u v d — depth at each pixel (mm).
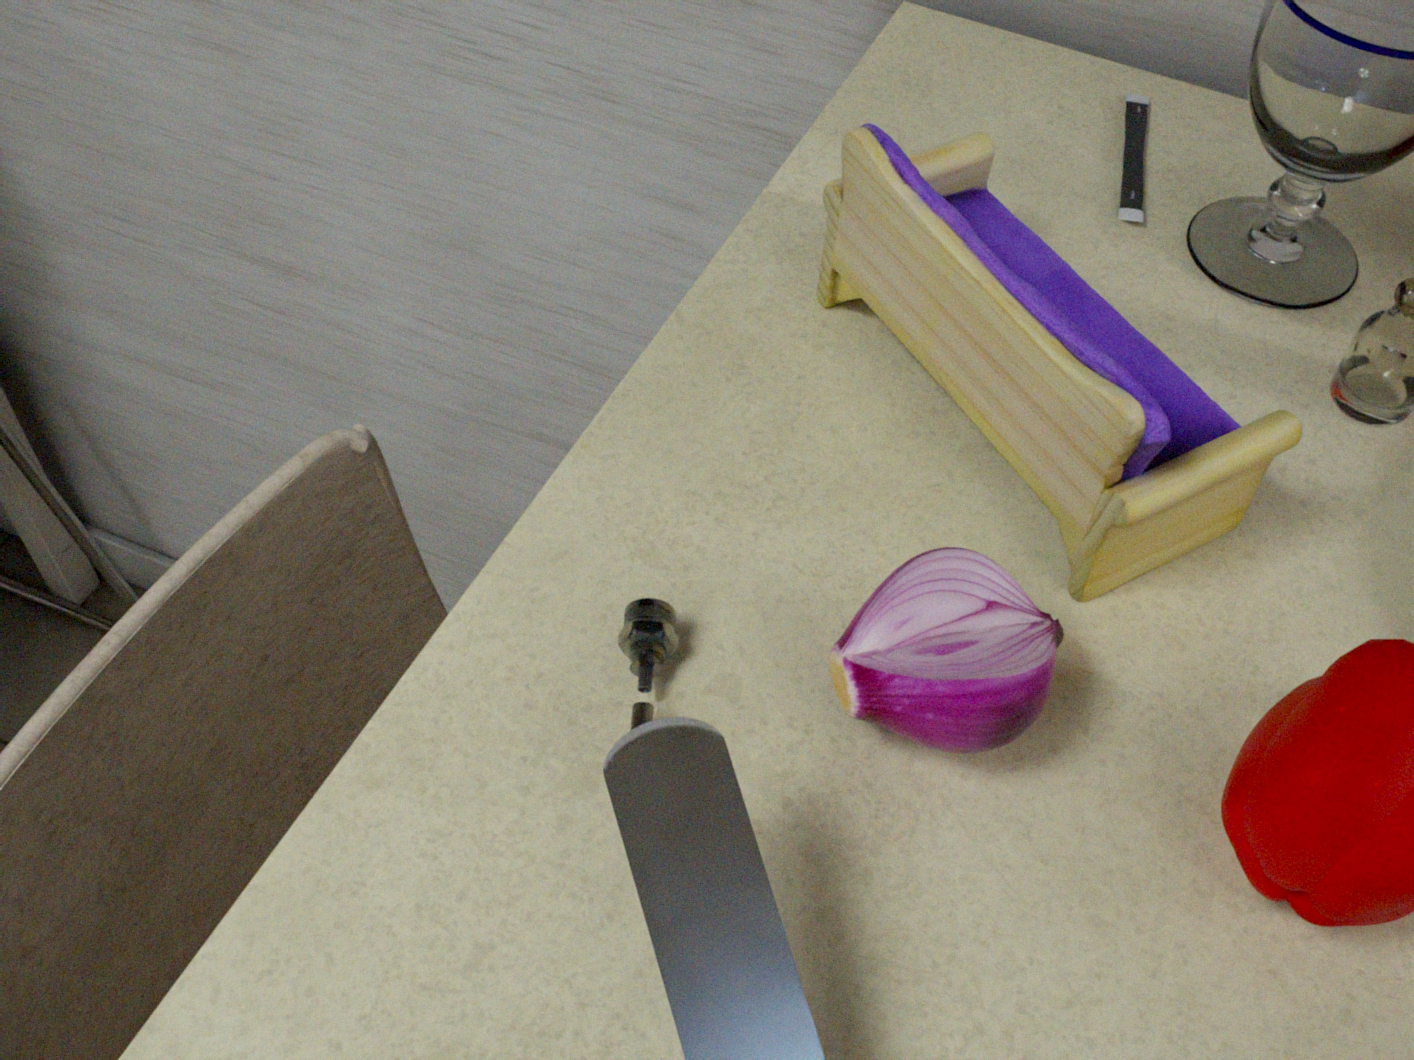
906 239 558
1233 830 455
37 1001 655
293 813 834
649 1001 443
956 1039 439
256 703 764
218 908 793
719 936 401
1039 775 499
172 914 755
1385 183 721
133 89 1171
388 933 454
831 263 622
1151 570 558
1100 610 545
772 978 400
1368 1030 446
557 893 464
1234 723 515
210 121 1161
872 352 630
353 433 734
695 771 415
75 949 679
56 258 1406
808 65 889
